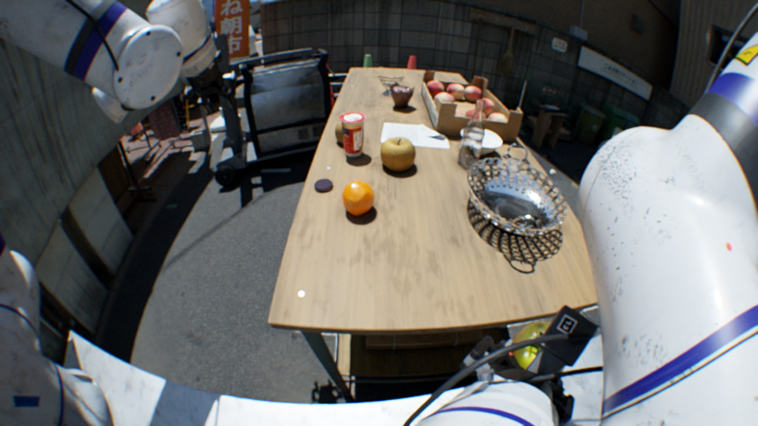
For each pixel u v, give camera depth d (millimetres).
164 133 2037
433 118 896
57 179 469
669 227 60
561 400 196
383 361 841
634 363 51
